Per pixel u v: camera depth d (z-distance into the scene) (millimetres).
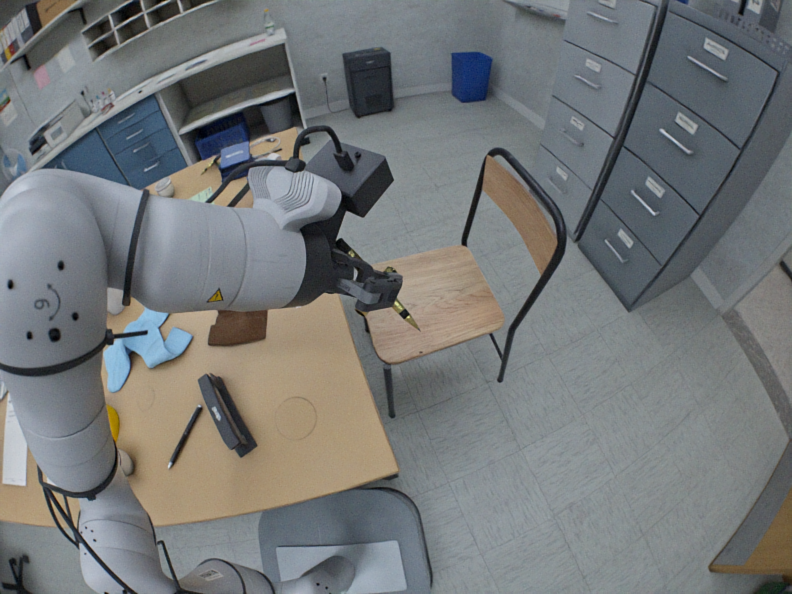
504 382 1270
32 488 291
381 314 932
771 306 1415
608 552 845
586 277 1560
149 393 479
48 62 893
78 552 638
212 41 1686
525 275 1570
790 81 396
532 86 2303
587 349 1337
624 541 859
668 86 781
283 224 207
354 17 2012
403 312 365
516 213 795
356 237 1727
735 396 1128
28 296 58
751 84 484
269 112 2068
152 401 470
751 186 890
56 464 88
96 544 128
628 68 899
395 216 1813
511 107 2676
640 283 1282
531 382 1265
